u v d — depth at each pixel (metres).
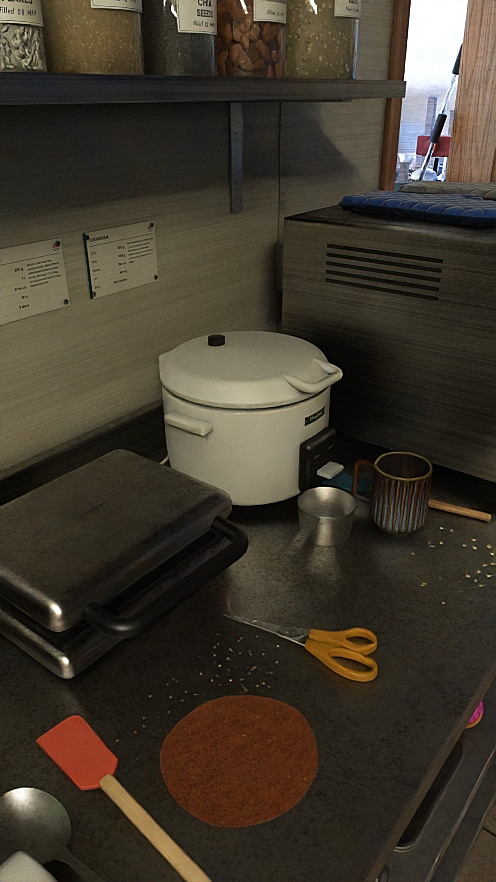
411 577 0.903
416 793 0.626
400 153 4.386
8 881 0.457
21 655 0.782
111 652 0.785
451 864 1.288
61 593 0.699
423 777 0.639
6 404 0.975
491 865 1.442
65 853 0.561
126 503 0.851
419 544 0.969
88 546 0.770
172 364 1.001
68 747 0.663
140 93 0.679
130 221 1.060
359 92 0.990
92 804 0.617
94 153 0.971
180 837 0.589
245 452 0.967
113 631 0.689
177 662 0.771
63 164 0.936
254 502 1.014
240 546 0.812
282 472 0.996
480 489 1.102
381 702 0.718
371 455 1.209
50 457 1.027
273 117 1.261
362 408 1.164
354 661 0.770
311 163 1.399
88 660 0.738
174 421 0.971
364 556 0.945
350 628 0.801
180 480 0.901
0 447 0.988
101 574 0.729
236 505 1.065
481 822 1.363
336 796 0.622
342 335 1.132
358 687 0.736
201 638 0.805
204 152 1.145
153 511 0.834
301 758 0.656
